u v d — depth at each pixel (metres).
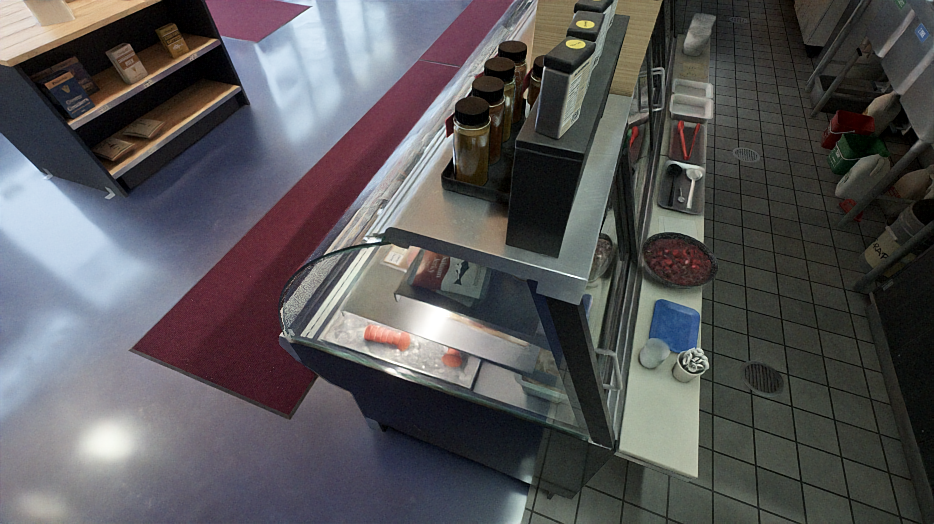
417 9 4.608
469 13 4.509
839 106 3.143
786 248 2.362
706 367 1.046
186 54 2.848
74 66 2.406
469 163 0.685
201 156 2.959
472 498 1.588
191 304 2.156
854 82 3.222
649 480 1.622
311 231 2.477
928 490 1.509
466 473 1.643
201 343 2.012
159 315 2.123
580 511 1.558
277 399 1.833
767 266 2.282
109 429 1.769
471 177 0.707
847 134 2.734
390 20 4.428
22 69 2.292
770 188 2.683
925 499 1.546
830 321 2.062
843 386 1.854
